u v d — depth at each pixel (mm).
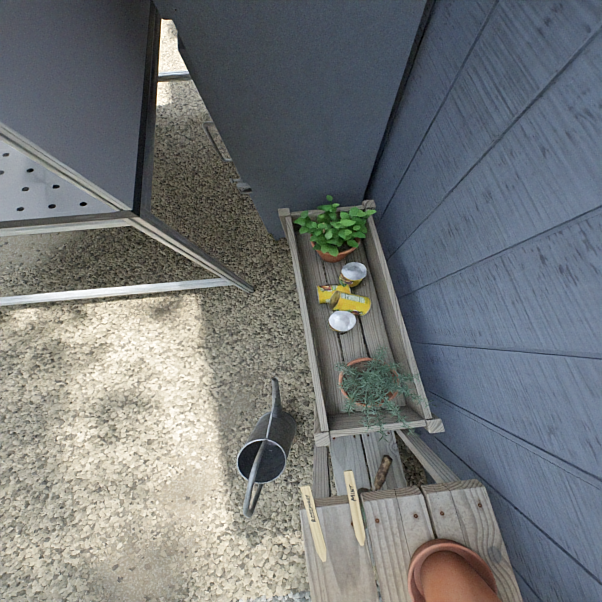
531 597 409
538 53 246
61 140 249
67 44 275
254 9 333
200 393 934
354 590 367
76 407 924
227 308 1032
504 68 285
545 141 255
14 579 769
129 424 905
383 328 694
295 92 452
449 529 389
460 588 312
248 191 740
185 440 882
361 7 342
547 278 280
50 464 867
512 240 317
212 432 891
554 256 268
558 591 349
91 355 978
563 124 236
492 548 381
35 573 774
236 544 793
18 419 914
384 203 743
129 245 1133
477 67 321
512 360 355
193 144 1313
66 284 1073
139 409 919
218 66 396
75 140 265
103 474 854
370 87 458
